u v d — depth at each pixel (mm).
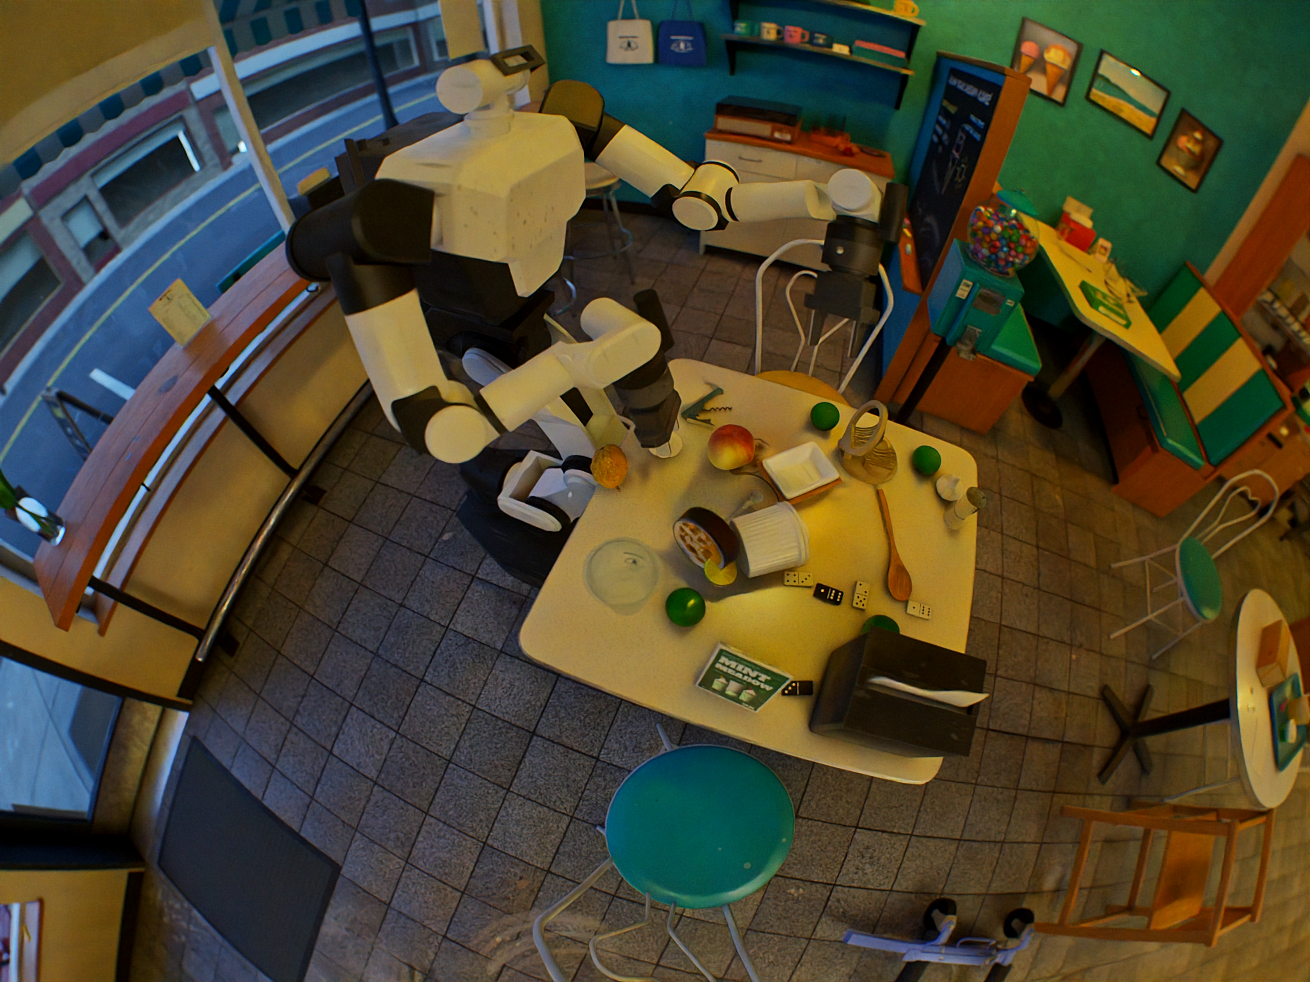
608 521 792
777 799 800
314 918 870
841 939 899
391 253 385
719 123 1752
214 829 972
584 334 2130
